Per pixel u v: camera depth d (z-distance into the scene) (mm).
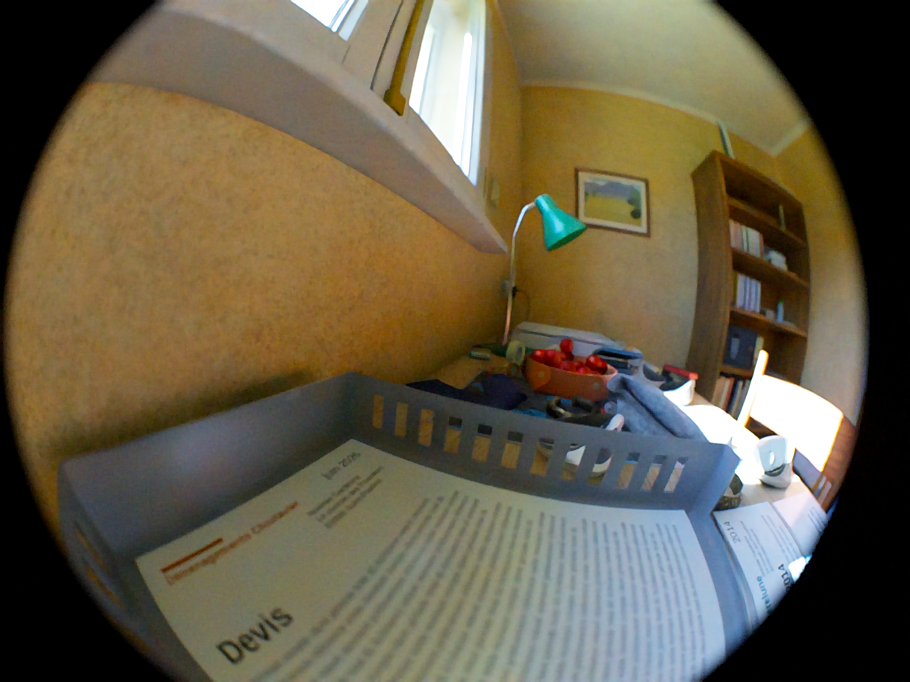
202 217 121
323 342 256
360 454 205
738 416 724
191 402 132
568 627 61
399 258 362
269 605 61
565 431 171
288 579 80
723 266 727
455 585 95
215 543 81
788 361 563
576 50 805
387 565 104
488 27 493
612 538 115
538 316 1440
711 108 614
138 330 92
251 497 132
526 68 1113
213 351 148
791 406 139
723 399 776
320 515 131
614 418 218
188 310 126
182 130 81
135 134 50
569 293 1357
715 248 788
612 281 1249
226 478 122
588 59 843
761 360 247
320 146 186
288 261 201
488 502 162
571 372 382
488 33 500
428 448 215
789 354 558
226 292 153
